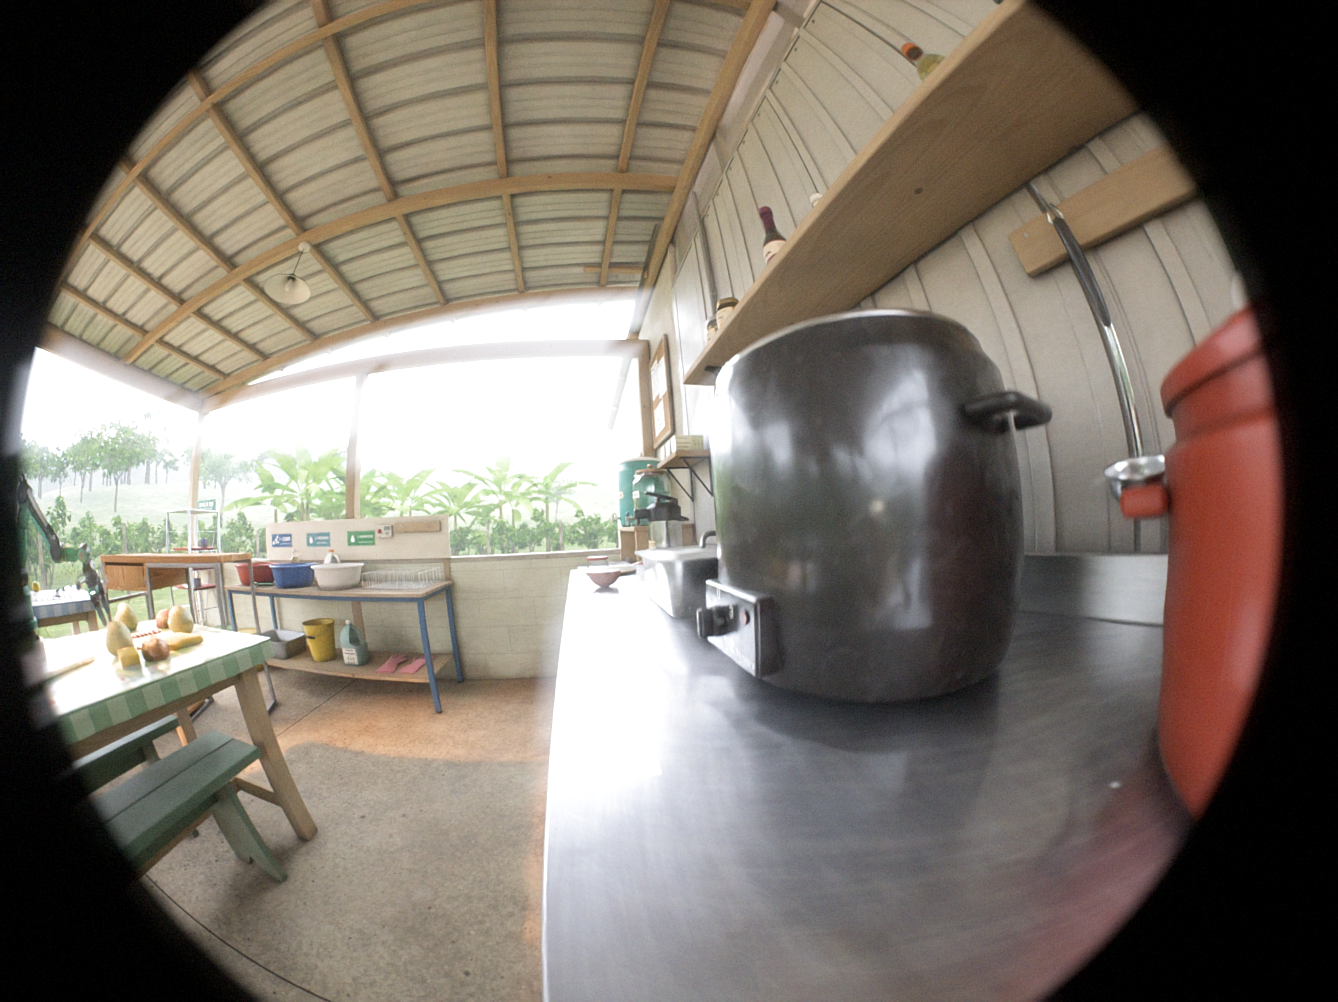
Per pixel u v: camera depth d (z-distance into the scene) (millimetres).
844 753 179
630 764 200
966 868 61
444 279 2096
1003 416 188
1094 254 141
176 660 319
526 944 419
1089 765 63
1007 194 228
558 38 617
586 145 1284
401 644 2113
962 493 180
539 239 1974
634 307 2763
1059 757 86
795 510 238
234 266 941
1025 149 133
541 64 734
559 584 2390
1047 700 138
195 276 742
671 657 401
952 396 182
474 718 1667
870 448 203
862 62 308
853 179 307
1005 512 179
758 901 85
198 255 643
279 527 1898
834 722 218
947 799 107
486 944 390
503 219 1704
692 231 1788
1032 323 278
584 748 219
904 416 192
